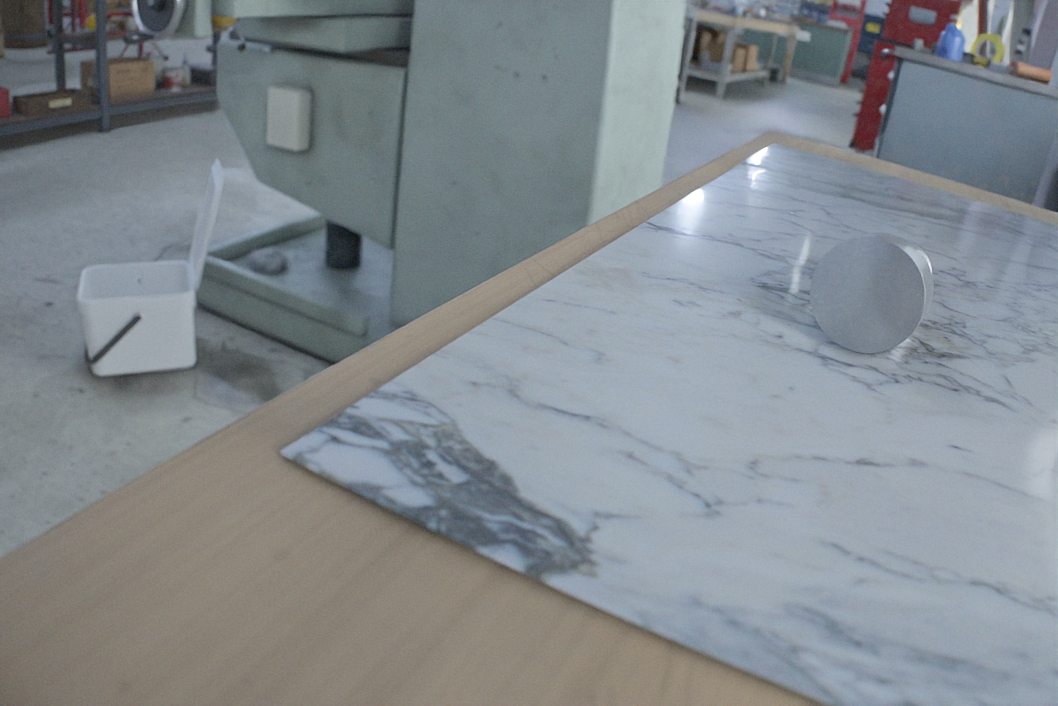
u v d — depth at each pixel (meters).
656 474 0.138
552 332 0.185
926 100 2.154
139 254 2.190
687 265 0.242
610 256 0.240
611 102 1.368
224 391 1.601
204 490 0.120
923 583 0.118
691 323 0.201
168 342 1.603
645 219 0.288
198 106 4.169
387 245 1.749
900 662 0.102
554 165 1.435
